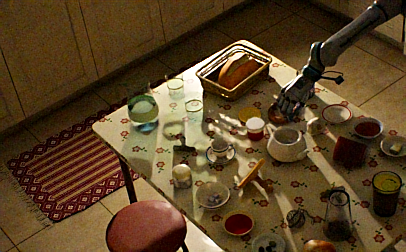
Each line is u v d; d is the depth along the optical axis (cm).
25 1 343.8
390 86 381.7
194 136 258.0
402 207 224.2
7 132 383.3
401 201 226.0
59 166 361.9
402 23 382.7
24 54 358.1
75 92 399.2
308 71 228.8
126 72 415.1
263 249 215.7
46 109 392.3
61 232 331.2
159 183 242.8
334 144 247.6
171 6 404.1
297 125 256.6
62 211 339.3
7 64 354.4
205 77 277.7
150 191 344.3
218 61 280.0
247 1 450.3
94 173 355.7
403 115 364.4
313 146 248.0
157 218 268.9
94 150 368.0
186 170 237.2
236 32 432.6
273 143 240.4
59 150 370.8
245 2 449.6
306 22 432.5
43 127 387.1
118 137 261.9
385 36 408.6
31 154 370.9
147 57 420.3
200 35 434.3
